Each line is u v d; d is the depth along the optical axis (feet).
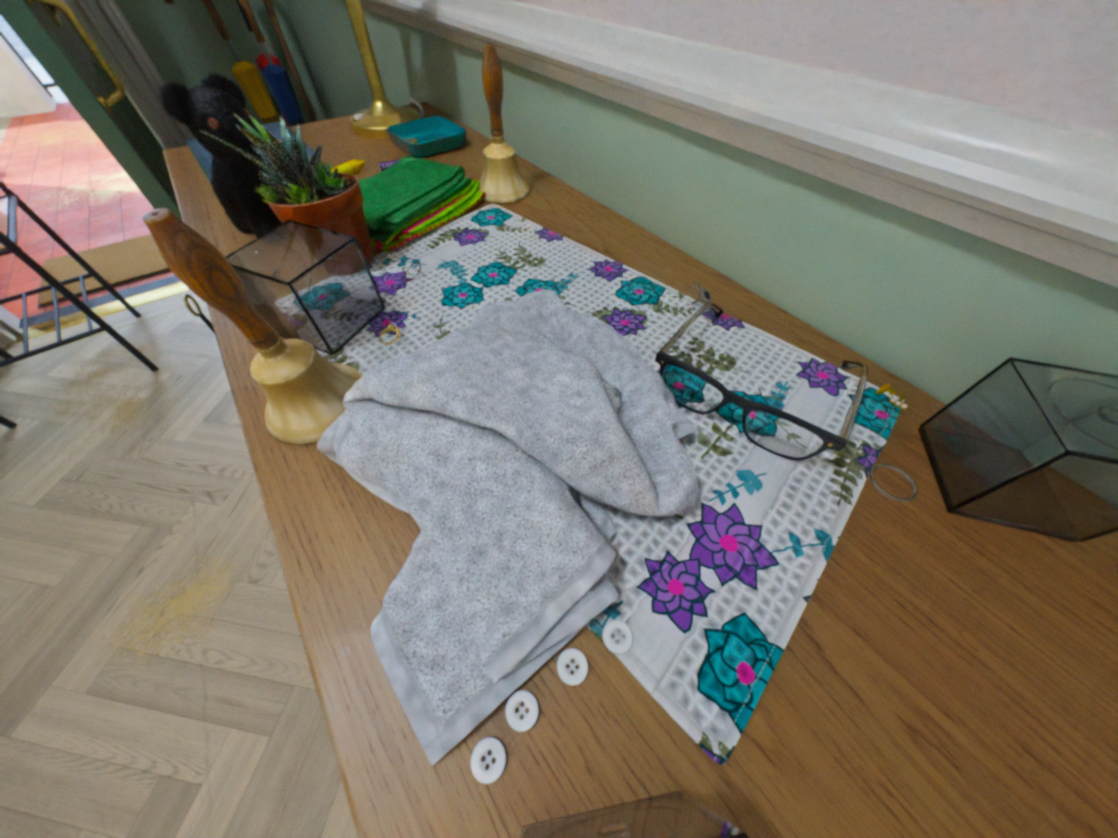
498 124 1.645
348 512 0.874
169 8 4.094
